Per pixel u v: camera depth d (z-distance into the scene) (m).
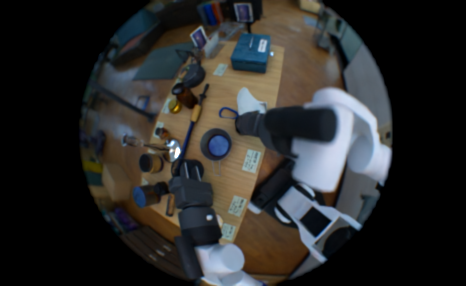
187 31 1.955
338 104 0.106
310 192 0.452
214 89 0.553
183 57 1.226
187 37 1.864
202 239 0.165
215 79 0.567
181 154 0.475
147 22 1.666
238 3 0.463
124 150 1.465
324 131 0.084
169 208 0.421
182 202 0.219
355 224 0.166
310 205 0.399
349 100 0.100
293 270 0.681
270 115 0.157
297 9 1.777
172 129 0.540
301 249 0.800
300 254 0.776
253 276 0.701
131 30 1.694
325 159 0.107
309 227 0.322
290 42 1.442
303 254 0.766
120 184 1.083
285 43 1.446
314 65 1.288
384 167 0.085
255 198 0.871
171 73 1.621
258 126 0.251
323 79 1.223
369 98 0.633
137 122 1.526
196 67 0.524
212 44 0.578
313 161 0.116
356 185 0.645
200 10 1.334
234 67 0.542
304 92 1.224
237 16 0.554
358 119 0.107
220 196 0.438
